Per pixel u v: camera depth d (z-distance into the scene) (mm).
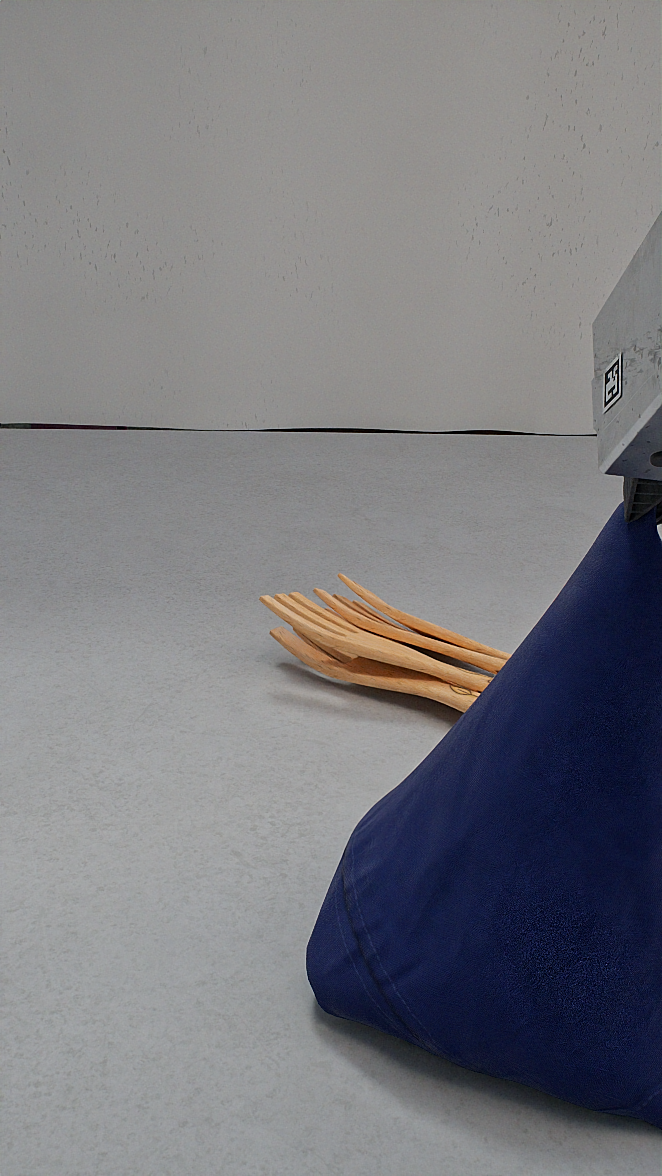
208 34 937
